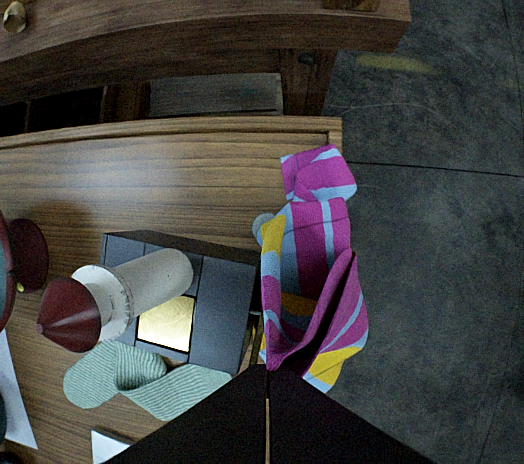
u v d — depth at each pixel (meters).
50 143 0.319
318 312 0.142
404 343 1.010
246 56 0.330
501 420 0.962
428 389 1.001
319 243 0.264
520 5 0.912
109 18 0.224
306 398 0.066
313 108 0.458
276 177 0.291
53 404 0.329
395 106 0.997
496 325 0.967
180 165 0.301
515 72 0.932
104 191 0.311
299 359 0.152
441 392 0.994
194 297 0.222
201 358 0.220
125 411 0.316
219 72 0.373
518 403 0.953
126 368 0.304
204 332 0.219
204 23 0.222
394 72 0.993
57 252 0.320
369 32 0.222
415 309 1.004
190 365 0.300
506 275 0.960
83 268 0.129
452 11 0.955
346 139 1.020
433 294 0.996
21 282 0.317
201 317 0.219
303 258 0.269
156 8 0.219
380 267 1.016
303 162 0.283
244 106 0.799
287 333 0.163
